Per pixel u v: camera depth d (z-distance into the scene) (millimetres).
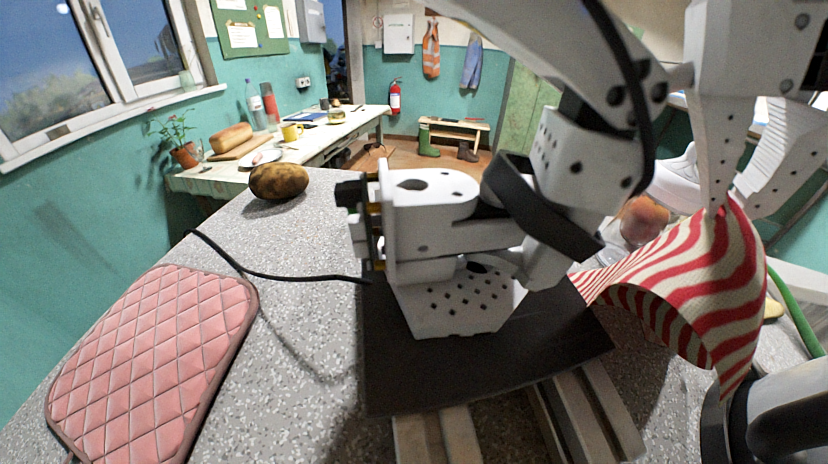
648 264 83
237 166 804
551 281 106
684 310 57
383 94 2854
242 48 994
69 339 410
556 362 105
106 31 402
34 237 336
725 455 58
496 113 2672
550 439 99
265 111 1263
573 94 68
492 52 2197
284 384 131
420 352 113
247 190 332
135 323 135
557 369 102
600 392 93
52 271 395
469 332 116
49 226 381
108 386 92
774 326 125
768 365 98
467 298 122
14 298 274
